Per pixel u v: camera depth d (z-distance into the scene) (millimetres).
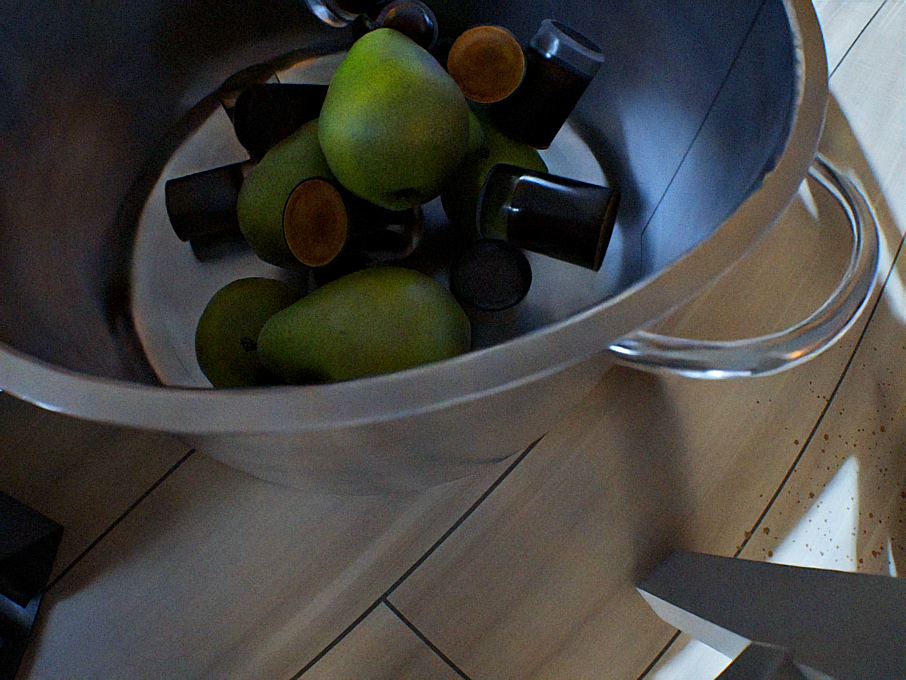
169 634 279
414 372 107
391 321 223
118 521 305
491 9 386
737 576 196
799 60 151
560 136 416
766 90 178
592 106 385
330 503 314
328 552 302
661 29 278
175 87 374
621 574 297
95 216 327
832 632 112
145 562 296
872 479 313
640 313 110
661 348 121
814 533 301
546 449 327
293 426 100
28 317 197
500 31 277
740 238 118
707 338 356
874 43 511
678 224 276
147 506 310
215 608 287
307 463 190
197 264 371
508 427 203
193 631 281
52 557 286
